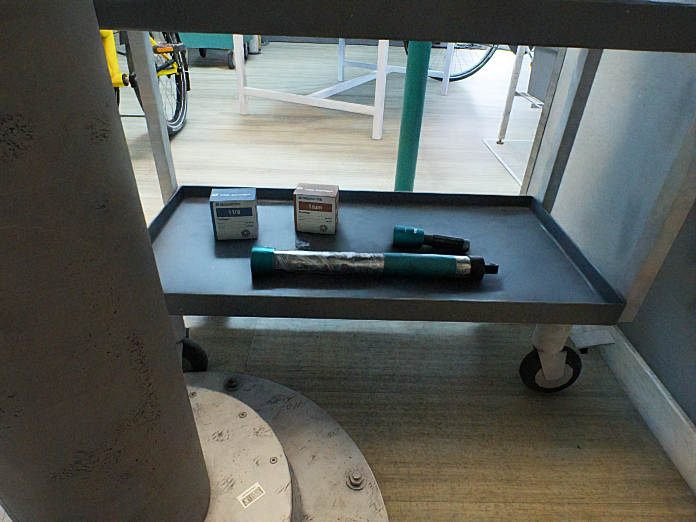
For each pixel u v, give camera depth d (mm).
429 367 795
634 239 765
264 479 462
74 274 225
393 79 3075
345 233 791
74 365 245
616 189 818
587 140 918
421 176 1569
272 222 817
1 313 210
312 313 601
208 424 516
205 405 539
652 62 730
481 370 794
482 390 755
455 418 704
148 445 314
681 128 665
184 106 1959
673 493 610
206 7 400
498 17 406
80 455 275
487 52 2958
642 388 718
